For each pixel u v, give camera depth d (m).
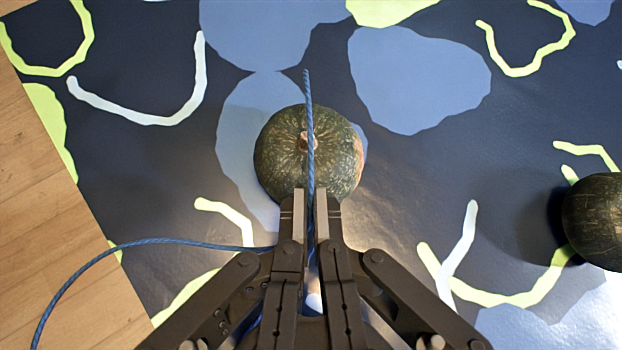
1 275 0.211
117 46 0.264
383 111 0.270
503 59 0.297
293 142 0.205
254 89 0.265
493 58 0.296
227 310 0.146
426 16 0.302
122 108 0.250
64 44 0.260
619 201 0.215
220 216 0.235
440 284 0.236
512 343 0.230
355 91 0.273
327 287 0.127
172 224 0.230
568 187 0.268
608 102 0.296
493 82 0.289
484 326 0.231
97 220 0.226
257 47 0.276
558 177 0.269
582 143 0.281
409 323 0.131
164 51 0.267
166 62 0.264
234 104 0.260
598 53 0.311
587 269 0.250
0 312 0.205
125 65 0.260
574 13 0.322
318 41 0.283
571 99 0.292
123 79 0.257
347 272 0.138
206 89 0.261
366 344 0.111
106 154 0.239
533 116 0.283
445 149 0.266
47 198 0.228
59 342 0.204
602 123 0.289
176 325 0.121
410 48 0.290
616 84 0.303
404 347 0.222
